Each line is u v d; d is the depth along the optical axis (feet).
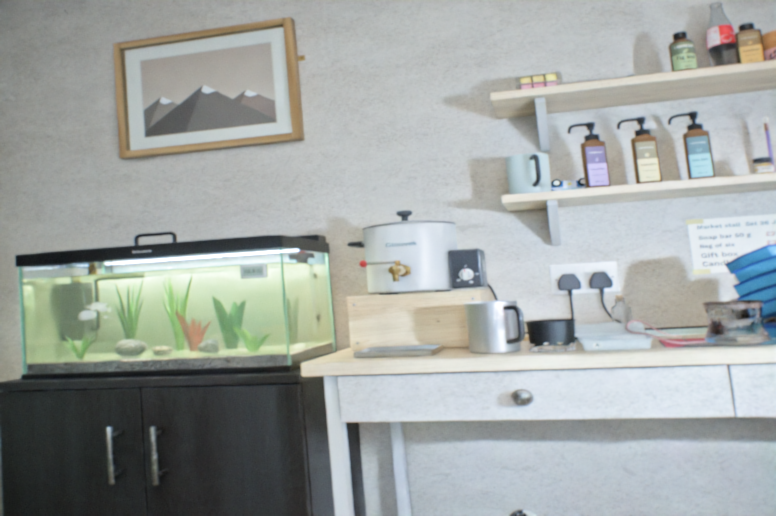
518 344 3.934
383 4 5.781
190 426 4.507
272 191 5.876
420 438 5.433
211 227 5.978
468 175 5.508
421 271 4.556
